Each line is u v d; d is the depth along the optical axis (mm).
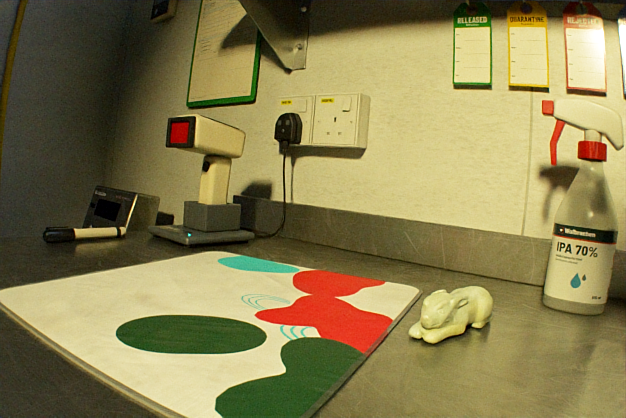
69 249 463
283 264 514
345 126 664
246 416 178
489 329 324
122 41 1209
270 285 414
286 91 781
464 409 196
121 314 282
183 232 588
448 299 297
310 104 704
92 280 351
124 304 304
